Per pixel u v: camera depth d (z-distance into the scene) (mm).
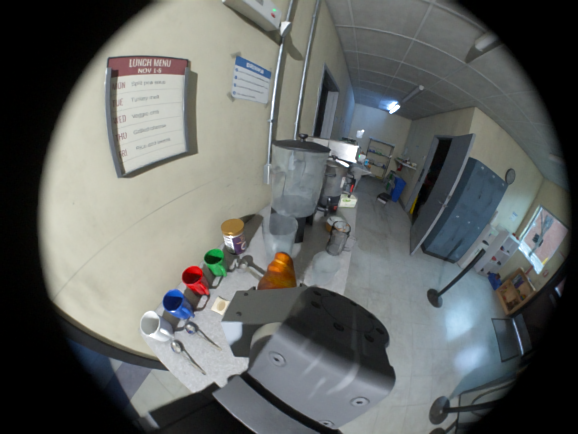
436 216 1610
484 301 1190
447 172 1599
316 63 795
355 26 610
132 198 219
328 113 1905
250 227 773
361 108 4213
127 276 219
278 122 748
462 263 1840
